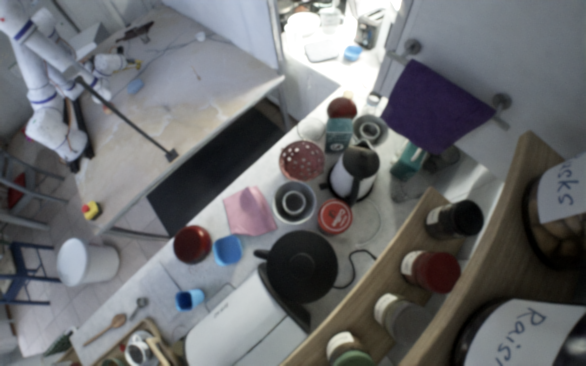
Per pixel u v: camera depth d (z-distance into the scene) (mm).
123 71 1338
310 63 1130
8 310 1175
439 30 236
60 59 689
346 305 303
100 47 1584
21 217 1394
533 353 51
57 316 1240
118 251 1549
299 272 361
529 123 214
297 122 2035
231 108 1075
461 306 115
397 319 217
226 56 1282
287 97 1679
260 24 986
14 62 1645
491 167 308
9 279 906
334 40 1217
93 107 1196
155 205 1497
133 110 1136
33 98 754
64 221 1688
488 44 200
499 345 70
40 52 605
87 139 1010
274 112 2110
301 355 271
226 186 1537
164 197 1524
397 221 725
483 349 77
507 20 166
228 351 442
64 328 1195
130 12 2555
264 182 831
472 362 78
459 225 261
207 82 1183
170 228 1411
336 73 1082
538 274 114
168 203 1500
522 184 149
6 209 1775
